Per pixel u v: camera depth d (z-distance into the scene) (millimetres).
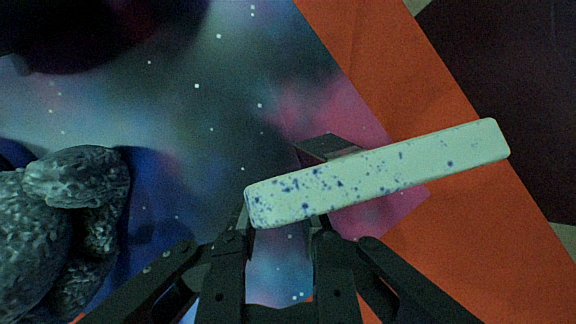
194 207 197
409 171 77
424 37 210
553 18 175
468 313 57
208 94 193
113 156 165
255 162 200
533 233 234
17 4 132
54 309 150
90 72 183
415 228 220
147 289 62
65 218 149
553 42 183
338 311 52
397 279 67
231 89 195
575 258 1143
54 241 138
